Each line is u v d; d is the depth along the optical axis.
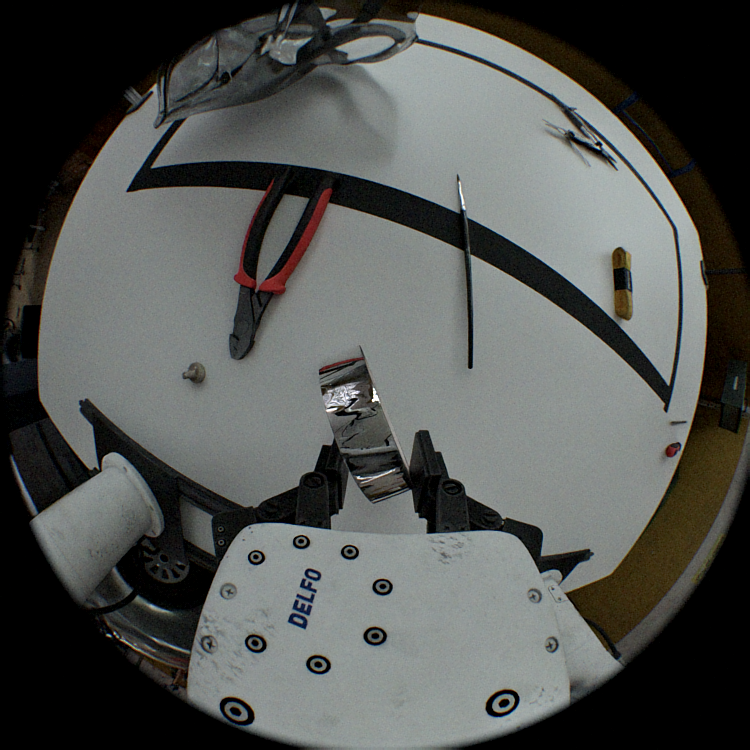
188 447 0.205
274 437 0.209
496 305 0.206
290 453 0.212
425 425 0.216
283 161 0.172
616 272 0.203
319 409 0.208
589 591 1.069
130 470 0.168
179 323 0.187
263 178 0.173
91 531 0.079
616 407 0.236
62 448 0.670
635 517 0.297
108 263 0.163
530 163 0.184
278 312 0.195
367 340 0.203
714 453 0.636
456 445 0.222
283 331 0.197
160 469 0.180
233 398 0.202
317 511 0.081
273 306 0.194
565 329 0.214
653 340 0.229
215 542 0.063
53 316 0.150
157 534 0.181
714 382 0.903
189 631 0.548
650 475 0.278
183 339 0.190
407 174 0.183
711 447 0.705
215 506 0.195
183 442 0.204
